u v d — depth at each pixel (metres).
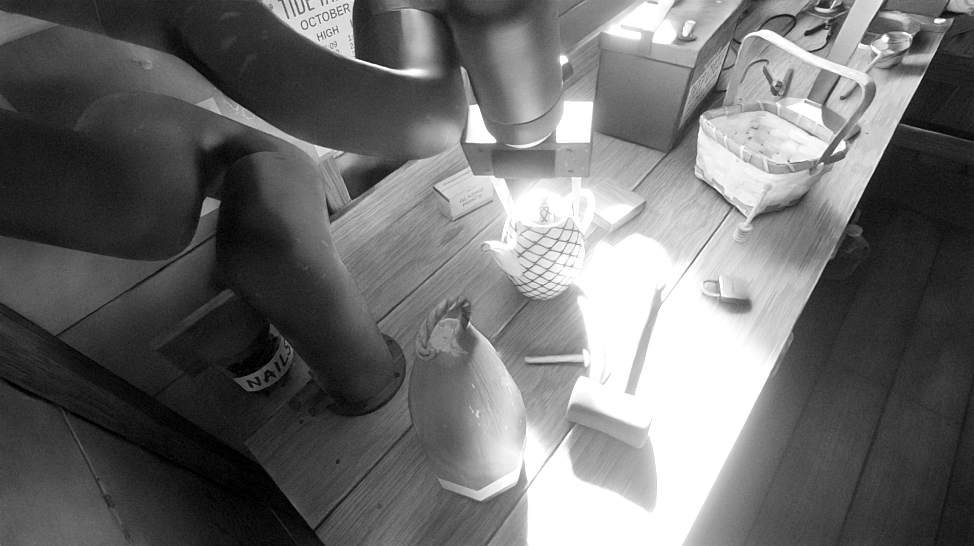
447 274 0.714
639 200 0.749
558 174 0.453
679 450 0.513
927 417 1.338
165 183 0.325
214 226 0.554
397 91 0.264
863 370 1.447
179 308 0.681
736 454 1.320
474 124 0.436
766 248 0.690
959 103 2.038
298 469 0.538
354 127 0.276
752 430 1.359
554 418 0.550
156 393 0.720
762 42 1.103
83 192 0.294
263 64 0.242
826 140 0.682
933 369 1.429
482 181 0.762
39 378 0.497
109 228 0.308
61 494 0.405
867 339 1.514
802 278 0.649
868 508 1.204
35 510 0.360
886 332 1.524
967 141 2.094
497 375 0.348
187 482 0.695
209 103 0.483
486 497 0.467
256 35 0.235
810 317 1.586
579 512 0.482
